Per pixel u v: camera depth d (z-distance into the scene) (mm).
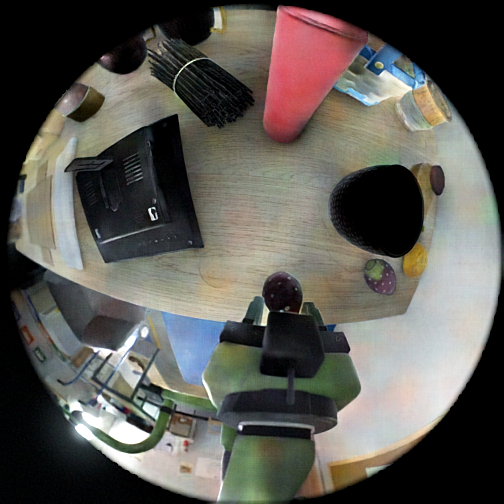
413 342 231
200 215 190
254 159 170
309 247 205
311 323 79
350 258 211
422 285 248
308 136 159
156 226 155
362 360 411
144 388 1378
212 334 330
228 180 178
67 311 552
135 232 164
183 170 145
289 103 83
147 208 144
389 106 125
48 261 202
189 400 231
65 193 138
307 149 165
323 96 70
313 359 56
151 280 218
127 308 807
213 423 2104
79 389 910
